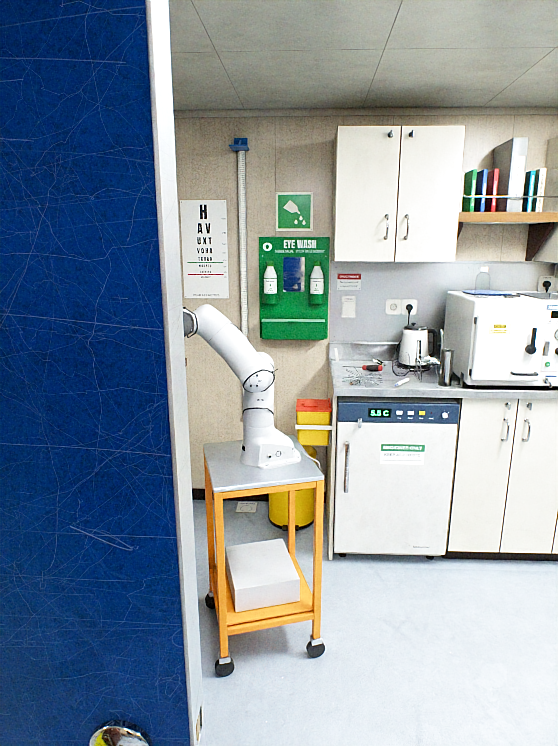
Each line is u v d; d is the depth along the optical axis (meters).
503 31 1.568
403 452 2.252
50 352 0.330
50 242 0.312
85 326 0.325
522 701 1.683
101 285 0.318
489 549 2.378
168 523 0.358
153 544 0.363
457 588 2.251
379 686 1.746
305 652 1.896
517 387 2.239
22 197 0.306
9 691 0.405
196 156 2.561
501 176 2.373
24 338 0.329
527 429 2.220
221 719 1.622
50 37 0.283
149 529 0.360
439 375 2.235
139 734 0.402
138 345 0.326
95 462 0.349
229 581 1.934
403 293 2.678
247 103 2.390
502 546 2.370
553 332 2.113
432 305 2.686
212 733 1.574
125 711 0.404
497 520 2.338
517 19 1.483
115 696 0.400
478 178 2.368
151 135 0.294
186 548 0.378
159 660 0.389
